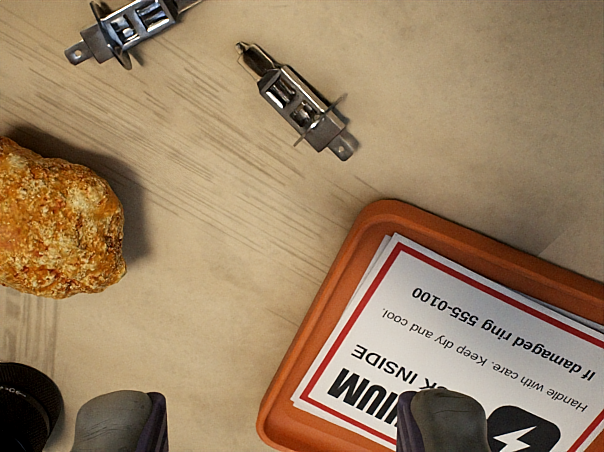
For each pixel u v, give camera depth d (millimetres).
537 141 357
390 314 393
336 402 418
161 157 376
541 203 369
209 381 427
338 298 394
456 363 399
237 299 405
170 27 350
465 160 363
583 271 381
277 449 421
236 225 387
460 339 394
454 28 340
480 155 362
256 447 443
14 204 330
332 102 358
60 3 350
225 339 415
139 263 401
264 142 368
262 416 413
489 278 383
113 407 161
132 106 367
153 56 356
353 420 421
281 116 362
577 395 400
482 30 339
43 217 334
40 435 417
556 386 399
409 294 387
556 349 390
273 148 369
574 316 385
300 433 429
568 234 374
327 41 347
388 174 369
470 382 403
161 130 370
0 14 355
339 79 353
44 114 372
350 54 348
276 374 411
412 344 398
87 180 344
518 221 374
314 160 370
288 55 351
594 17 333
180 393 432
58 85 366
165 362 425
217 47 352
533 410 406
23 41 359
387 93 354
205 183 379
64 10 351
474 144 360
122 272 364
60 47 358
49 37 357
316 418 426
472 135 358
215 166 375
